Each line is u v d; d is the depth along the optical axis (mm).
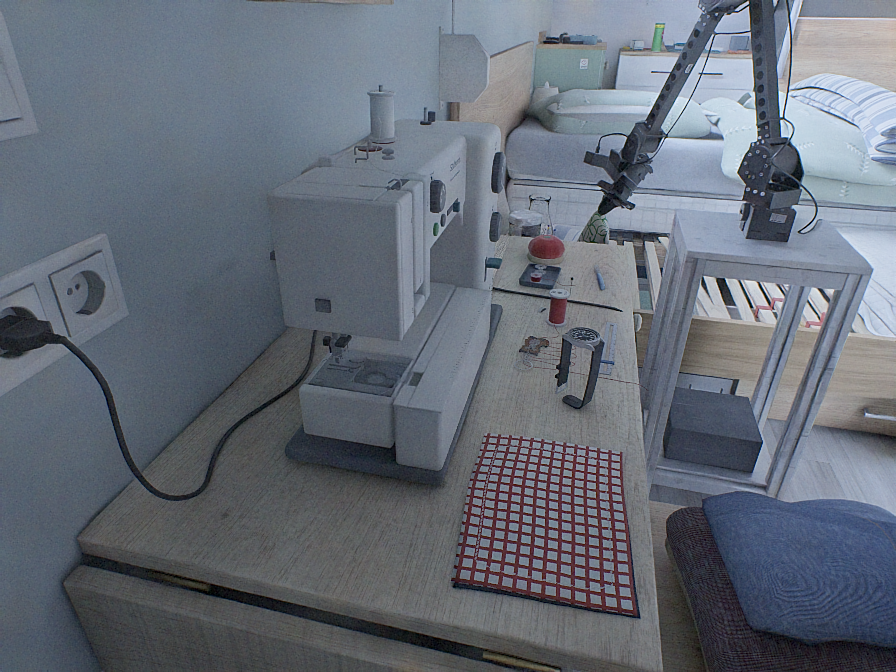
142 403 593
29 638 494
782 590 641
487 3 2029
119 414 564
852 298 1174
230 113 676
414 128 723
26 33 426
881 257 2013
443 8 1495
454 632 455
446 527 536
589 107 2514
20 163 434
